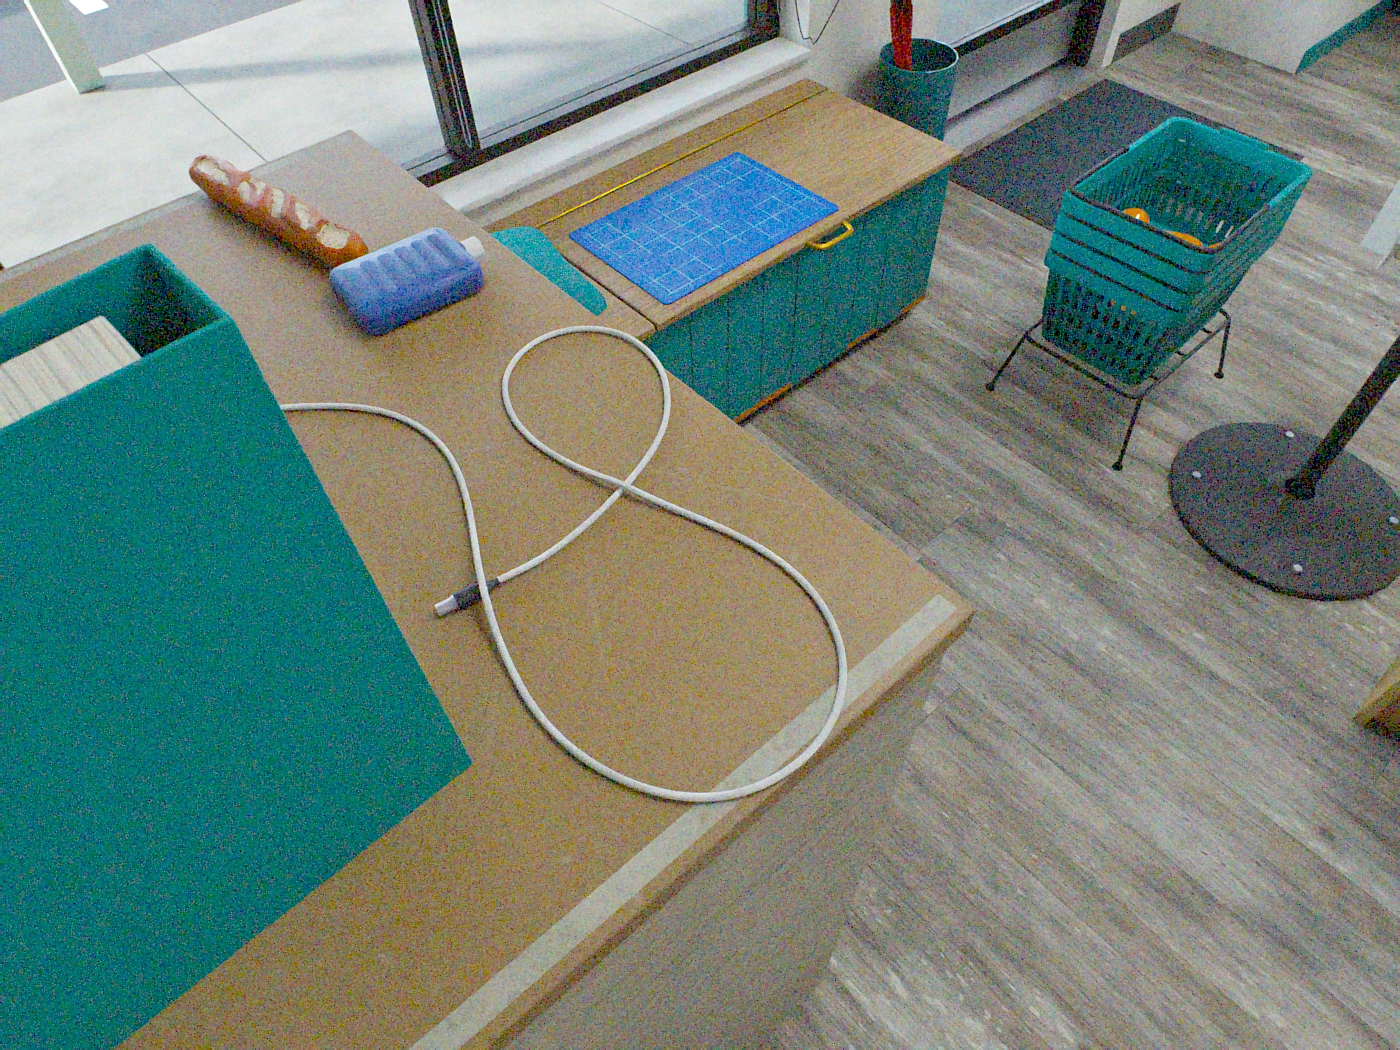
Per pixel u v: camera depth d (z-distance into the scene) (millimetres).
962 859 1415
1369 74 3007
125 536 258
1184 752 1514
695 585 542
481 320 706
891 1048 1253
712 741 479
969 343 2182
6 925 308
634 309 1591
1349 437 1650
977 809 1464
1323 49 3050
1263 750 1512
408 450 620
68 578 252
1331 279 2307
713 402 1856
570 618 530
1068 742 1532
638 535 568
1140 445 1958
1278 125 2802
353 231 751
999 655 1642
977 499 1874
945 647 530
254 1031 397
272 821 381
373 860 444
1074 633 1666
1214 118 2836
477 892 433
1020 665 1628
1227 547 1753
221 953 410
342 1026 397
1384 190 2562
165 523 264
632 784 461
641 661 511
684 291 1606
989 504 1865
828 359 2069
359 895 433
